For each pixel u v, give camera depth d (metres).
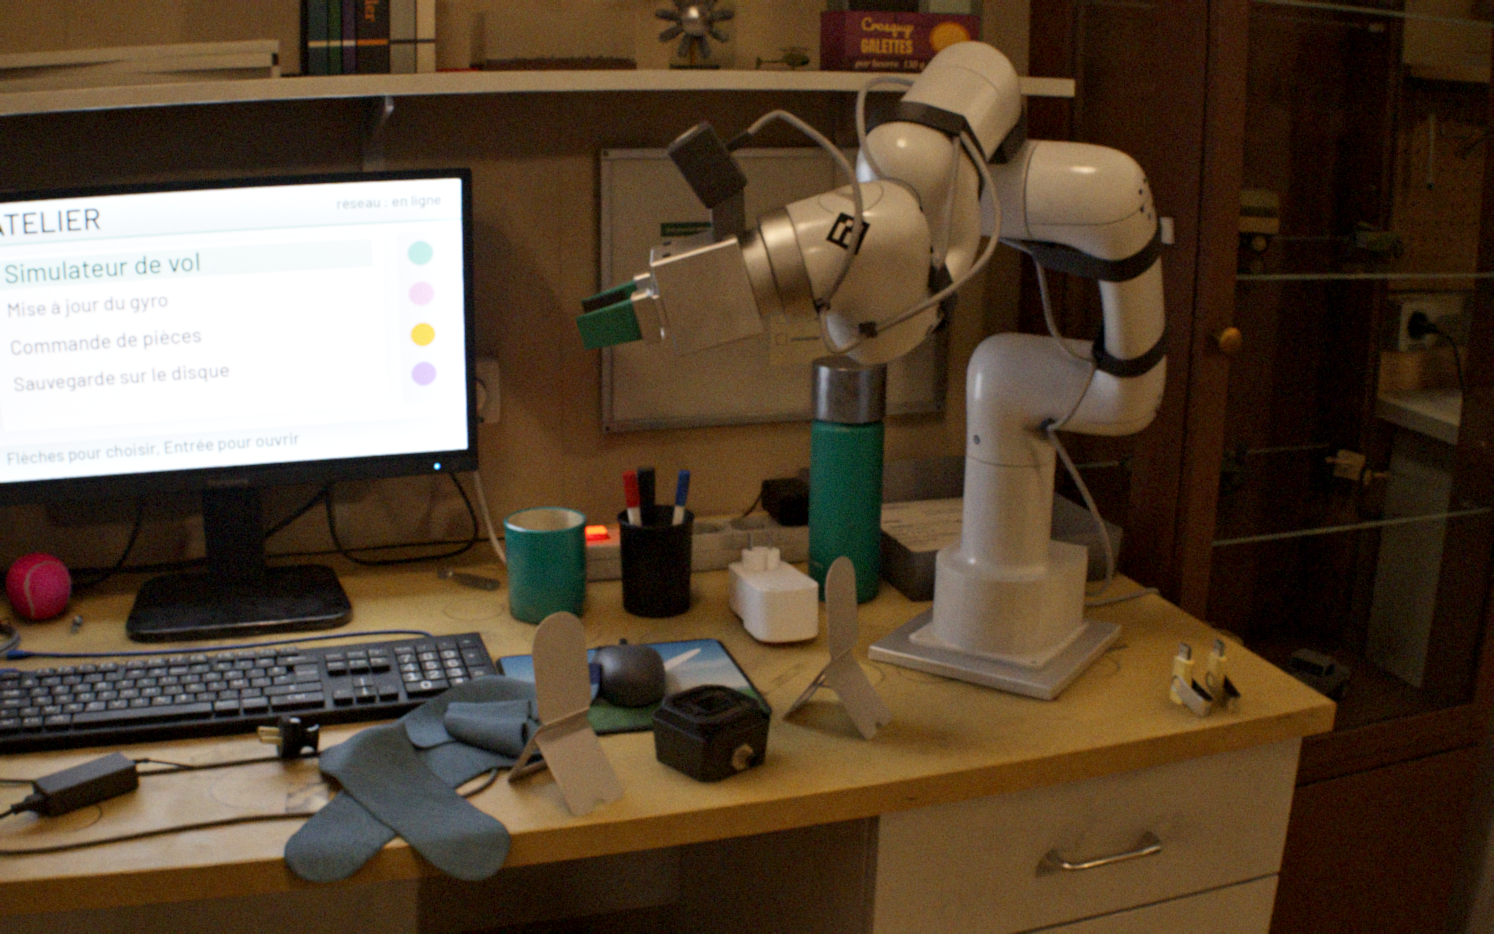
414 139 1.597
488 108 1.613
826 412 1.465
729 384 1.770
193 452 1.421
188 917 1.601
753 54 1.688
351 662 1.290
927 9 1.621
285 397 1.436
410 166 1.603
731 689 1.188
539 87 1.375
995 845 1.216
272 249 1.396
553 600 1.440
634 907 1.772
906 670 1.350
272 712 1.205
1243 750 1.277
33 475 1.375
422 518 1.707
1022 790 1.210
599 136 1.659
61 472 1.384
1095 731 1.223
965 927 1.230
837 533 1.490
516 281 1.672
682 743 1.142
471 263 1.461
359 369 1.452
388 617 1.459
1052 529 1.712
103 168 1.500
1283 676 1.327
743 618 1.443
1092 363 1.233
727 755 1.137
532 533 1.420
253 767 1.136
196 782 1.106
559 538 1.425
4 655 1.316
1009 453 1.310
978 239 1.078
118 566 1.482
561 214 1.669
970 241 1.067
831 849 1.274
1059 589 1.337
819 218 0.972
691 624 1.456
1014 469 1.313
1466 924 1.947
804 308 0.986
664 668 1.287
